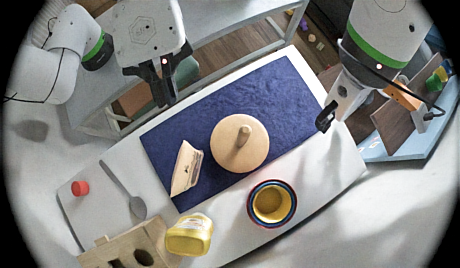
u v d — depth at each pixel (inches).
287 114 17.72
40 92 12.62
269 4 24.50
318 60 49.60
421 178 9.89
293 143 17.43
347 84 10.68
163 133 17.41
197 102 17.75
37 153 16.52
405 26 5.14
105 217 16.56
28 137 15.56
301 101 17.87
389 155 14.97
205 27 23.87
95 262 11.98
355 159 17.49
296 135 17.51
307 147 17.57
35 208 12.74
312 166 17.38
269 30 50.41
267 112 17.71
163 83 10.54
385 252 7.25
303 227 16.71
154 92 10.72
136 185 17.01
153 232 13.66
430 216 6.46
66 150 23.20
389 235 8.17
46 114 20.80
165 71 10.44
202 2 24.42
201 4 24.37
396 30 5.61
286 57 18.37
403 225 7.88
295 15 30.00
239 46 49.66
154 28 8.82
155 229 14.25
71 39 14.63
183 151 10.66
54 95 14.39
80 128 23.82
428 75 15.84
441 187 7.25
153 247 12.35
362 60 8.40
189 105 17.71
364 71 8.78
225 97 17.82
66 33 14.02
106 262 12.04
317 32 50.73
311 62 49.46
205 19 24.03
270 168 17.33
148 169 17.20
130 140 17.47
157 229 14.55
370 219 11.02
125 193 16.80
